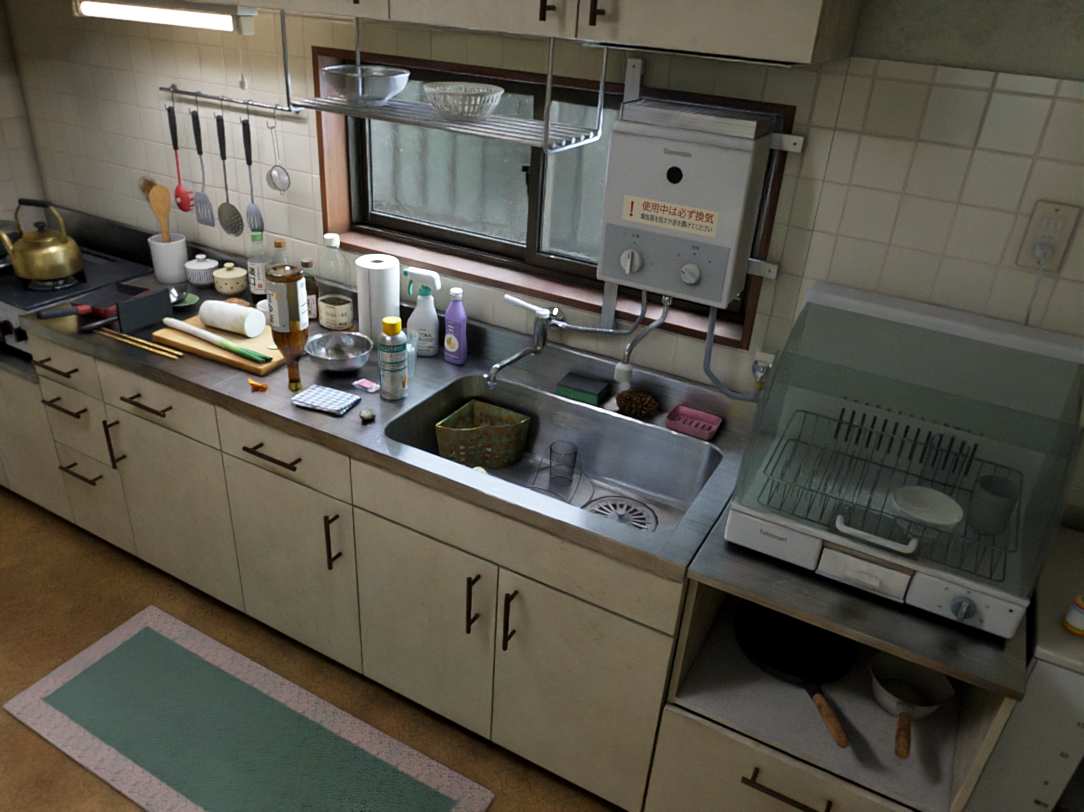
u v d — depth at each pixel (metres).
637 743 1.686
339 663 2.224
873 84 1.483
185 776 1.876
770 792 1.503
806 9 1.186
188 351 2.069
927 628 1.328
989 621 1.298
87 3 2.032
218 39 2.194
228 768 1.902
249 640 2.277
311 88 2.107
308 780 1.889
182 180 2.483
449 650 1.870
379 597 1.920
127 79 2.427
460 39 1.848
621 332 1.893
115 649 2.203
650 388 1.941
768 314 1.752
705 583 1.423
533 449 2.074
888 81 1.469
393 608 1.910
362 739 2.000
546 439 2.044
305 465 1.859
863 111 1.508
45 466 2.495
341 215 2.301
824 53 1.274
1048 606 1.393
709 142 1.525
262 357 1.990
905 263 1.577
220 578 2.243
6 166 2.722
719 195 1.543
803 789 1.516
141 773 1.874
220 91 2.264
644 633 1.555
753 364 1.809
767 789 1.507
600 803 1.894
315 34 2.035
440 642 1.874
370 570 1.896
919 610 1.367
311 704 2.085
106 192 2.686
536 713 1.807
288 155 2.235
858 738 1.545
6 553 2.531
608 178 1.638
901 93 1.467
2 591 2.381
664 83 1.666
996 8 1.355
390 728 2.045
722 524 1.553
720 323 1.885
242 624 2.330
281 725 2.021
